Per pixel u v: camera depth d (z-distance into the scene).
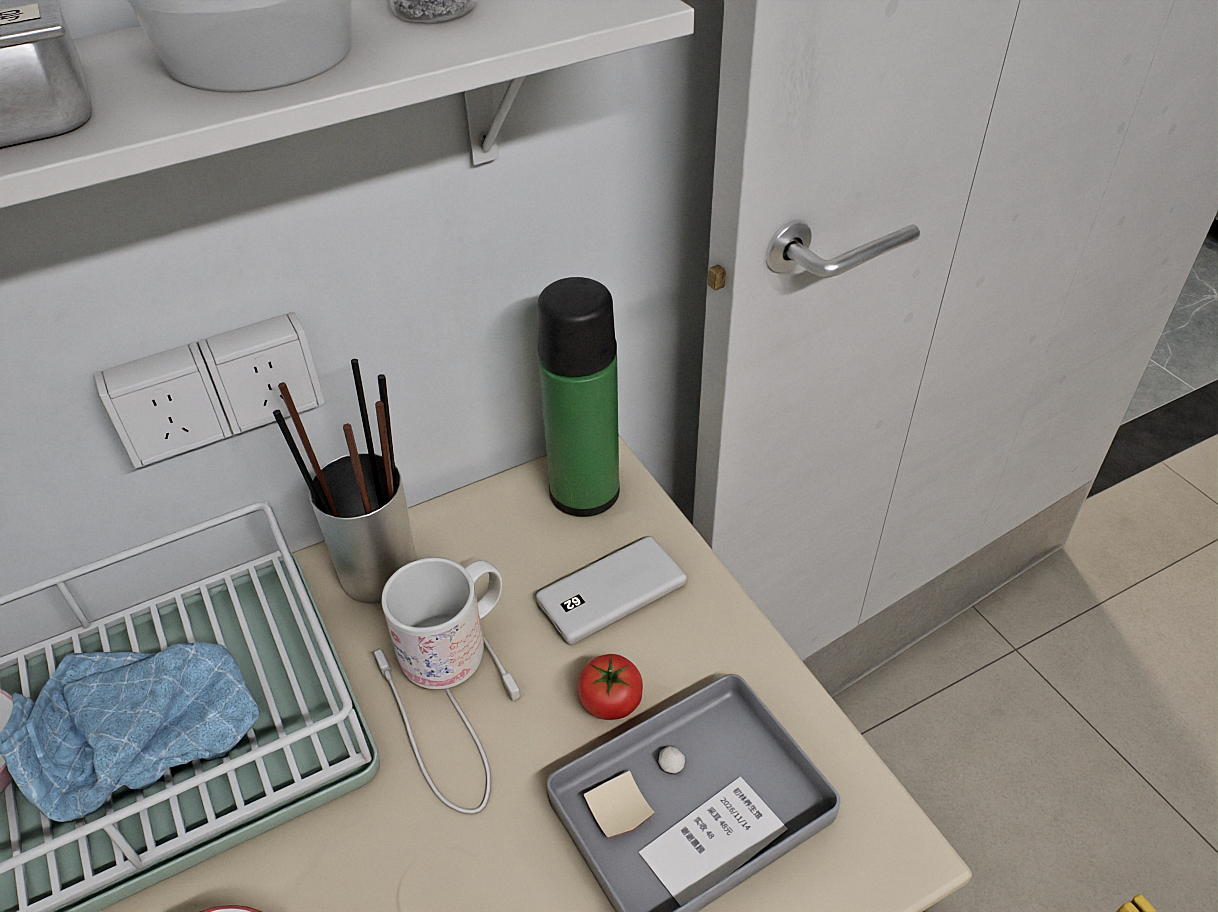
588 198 0.992
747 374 1.041
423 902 0.808
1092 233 1.277
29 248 0.770
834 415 1.187
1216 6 1.126
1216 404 2.246
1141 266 1.414
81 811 0.806
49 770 0.828
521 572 1.042
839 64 0.852
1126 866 1.531
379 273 0.931
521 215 0.967
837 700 1.744
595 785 0.871
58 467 0.897
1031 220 1.176
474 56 0.655
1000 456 1.532
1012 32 0.955
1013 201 1.130
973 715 1.718
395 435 1.063
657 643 0.977
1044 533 1.851
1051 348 1.408
